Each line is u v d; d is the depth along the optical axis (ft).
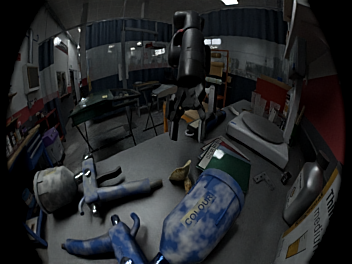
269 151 0.855
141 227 0.518
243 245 0.370
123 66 6.280
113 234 0.349
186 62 0.782
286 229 0.297
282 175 0.653
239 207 0.393
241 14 4.246
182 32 1.099
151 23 8.283
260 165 0.876
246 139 1.093
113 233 0.353
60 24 3.752
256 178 0.745
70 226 0.341
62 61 7.321
